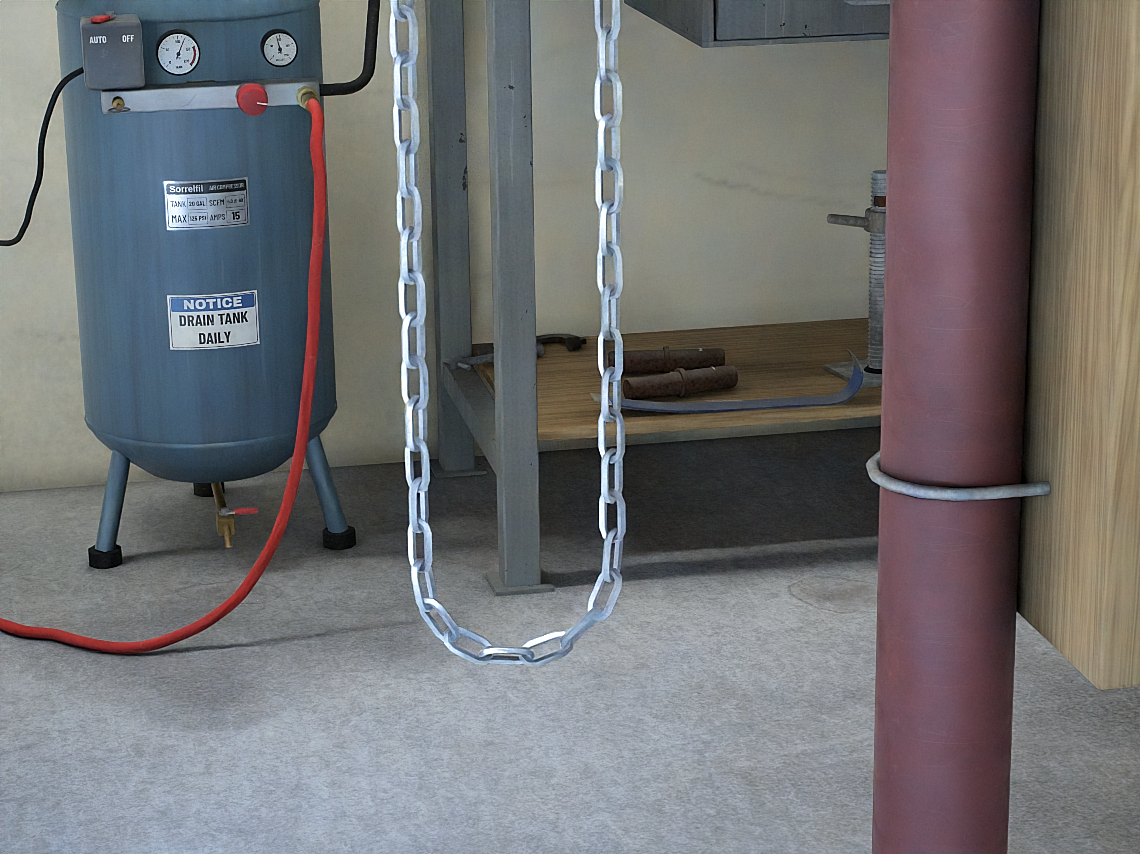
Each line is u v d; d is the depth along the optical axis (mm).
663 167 4006
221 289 3465
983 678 1637
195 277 3455
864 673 3198
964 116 1529
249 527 3765
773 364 3842
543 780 2911
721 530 3721
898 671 1649
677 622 3374
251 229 3459
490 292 4007
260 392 3525
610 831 2784
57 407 3922
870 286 3742
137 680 3212
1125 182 1457
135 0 3367
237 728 3065
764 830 2781
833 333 4008
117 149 3424
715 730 3038
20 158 3807
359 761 2969
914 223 1561
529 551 3484
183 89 3333
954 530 1604
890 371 1605
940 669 1632
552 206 3988
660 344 3961
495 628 3363
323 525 3768
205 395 3502
